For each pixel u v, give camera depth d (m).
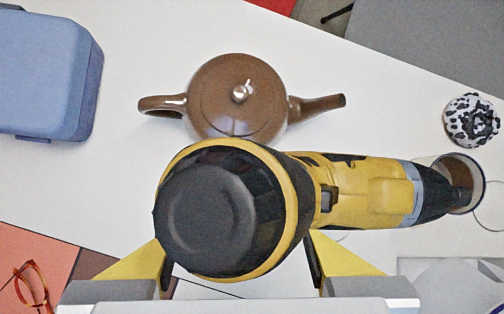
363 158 0.201
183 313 0.079
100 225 0.470
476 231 0.523
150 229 0.476
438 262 0.502
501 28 0.845
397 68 0.528
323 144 0.508
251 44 0.507
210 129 0.383
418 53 0.838
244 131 0.376
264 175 0.092
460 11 0.848
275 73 0.400
